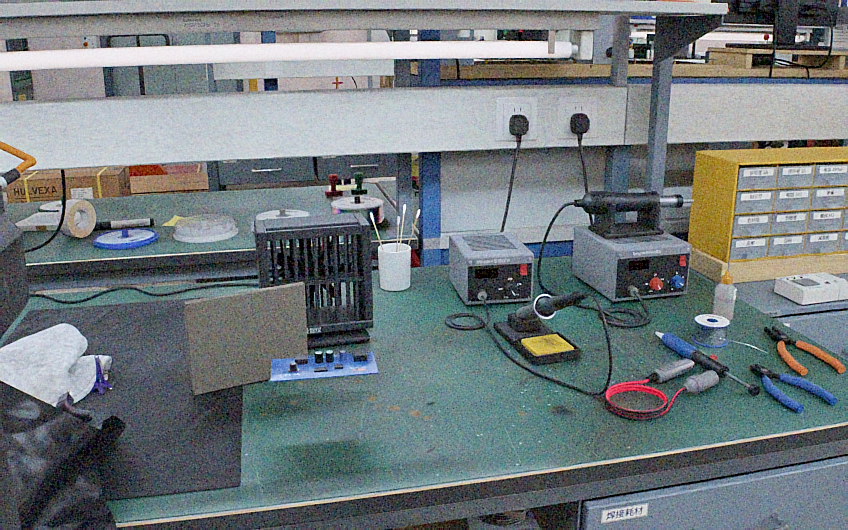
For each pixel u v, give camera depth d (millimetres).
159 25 1067
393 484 782
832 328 1372
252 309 978
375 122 1415
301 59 1145
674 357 1083
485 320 1228
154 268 1524
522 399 964
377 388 995
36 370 962
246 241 1583
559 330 1185
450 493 787
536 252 1691
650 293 1304
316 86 6301
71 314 1253
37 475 640
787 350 1101
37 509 691
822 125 1640
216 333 960
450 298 1329
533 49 1216
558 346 1083
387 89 1442
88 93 8748
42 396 928
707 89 1551
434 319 1233
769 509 921
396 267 1351
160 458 826
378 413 930
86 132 1302
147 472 798
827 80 1736
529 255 1273
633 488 875
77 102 1286
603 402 954
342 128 1404
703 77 1768
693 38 1324
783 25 1784
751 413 919
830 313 1369
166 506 741
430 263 1631
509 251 1286
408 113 1424
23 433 643
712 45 7005
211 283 1412
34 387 936
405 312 1264
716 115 1573
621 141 1540
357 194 2020
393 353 1103
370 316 1133
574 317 1238
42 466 643
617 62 1523
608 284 1300
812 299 1366
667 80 1472
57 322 1217
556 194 1687
